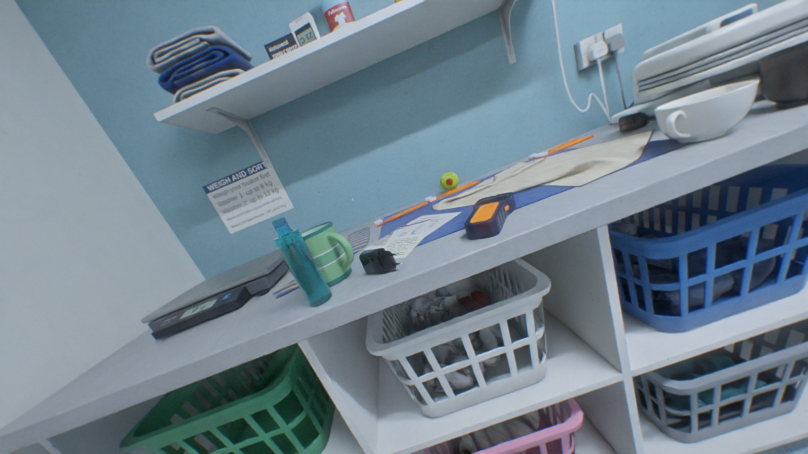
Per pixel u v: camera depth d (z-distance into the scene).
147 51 0.819
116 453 0.560
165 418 0.591
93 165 0.800
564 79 0.866
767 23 0.436
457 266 0.381
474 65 0.874
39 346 0.557
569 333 0.634
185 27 0.807
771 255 0.475
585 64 0.866
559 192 0.465
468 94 0.898
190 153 0.907
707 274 0.478
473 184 0.842
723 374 0.526
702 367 0.705
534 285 0.510
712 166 0.358
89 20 0.790
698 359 0.737
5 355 0.512
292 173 0.942
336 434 0.624
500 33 0.852
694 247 0.453
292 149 0.920
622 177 0.419
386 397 0.668
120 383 0.433
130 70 0.831
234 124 0.874
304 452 0.566
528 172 0.702
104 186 0.807
